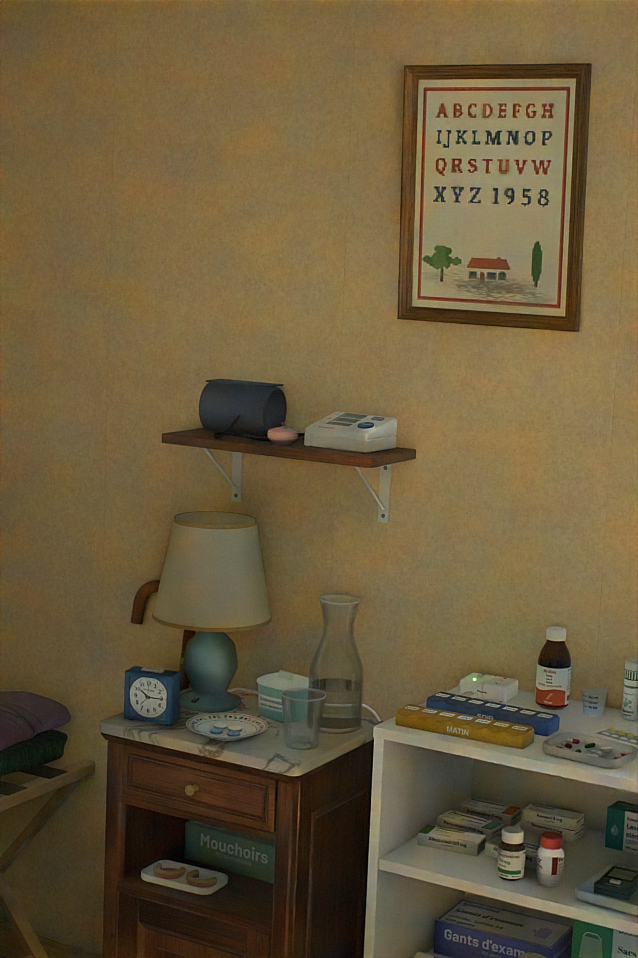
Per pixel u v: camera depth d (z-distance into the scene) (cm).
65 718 342.7
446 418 303.2
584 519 292.0
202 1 319.9
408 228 301.2
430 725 271.9
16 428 353.6
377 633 315.0
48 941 362.3
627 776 253.9
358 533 314.9
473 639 305.1
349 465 294.7
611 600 291.0
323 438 301.8
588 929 287.7
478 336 298.4
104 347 339.9
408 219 300.9
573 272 286.5
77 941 359.9
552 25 285.6
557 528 294.7
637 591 288.5
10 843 366.6
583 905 261.2
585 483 291.2
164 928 303.5
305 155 312.2
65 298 343.6
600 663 293.3
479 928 293.2
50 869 361.6
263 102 315.5
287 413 319.9
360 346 310.5
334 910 304.1
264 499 324.5
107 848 308.2
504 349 296.2
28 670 358.9
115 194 334.7
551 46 286.1
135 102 330.0
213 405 315.2
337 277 311.4
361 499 313.8
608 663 292.5
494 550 301.2
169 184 328.0
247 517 318.5
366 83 304.3
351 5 304.2
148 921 305.2
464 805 297.2
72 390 345.2
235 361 324.6
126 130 331.7
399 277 302.9
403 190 300.1
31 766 336.1
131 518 341.0
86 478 345.7
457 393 301.6
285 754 290.3
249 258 320.6
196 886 305.7
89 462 344.9
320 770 293.9
